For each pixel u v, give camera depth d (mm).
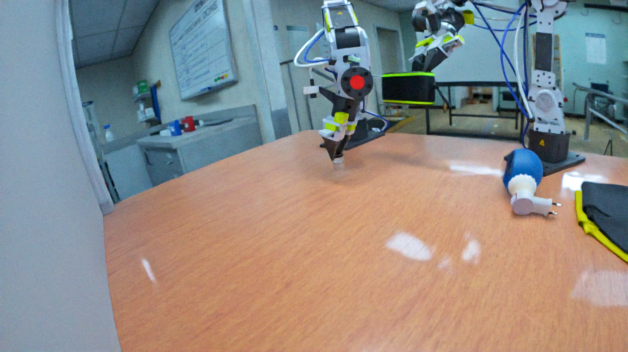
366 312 231
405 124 4782
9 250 80
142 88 3160
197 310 255
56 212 200
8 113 118
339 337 208
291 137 1108
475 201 382
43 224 151
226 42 1535
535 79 409
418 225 354
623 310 119
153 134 2164
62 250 176
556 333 142
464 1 493
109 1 1664
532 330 157
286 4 3370
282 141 1058
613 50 2733
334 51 476
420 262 282
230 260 344
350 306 242
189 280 308
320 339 209
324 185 549
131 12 2133
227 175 733
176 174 1459
